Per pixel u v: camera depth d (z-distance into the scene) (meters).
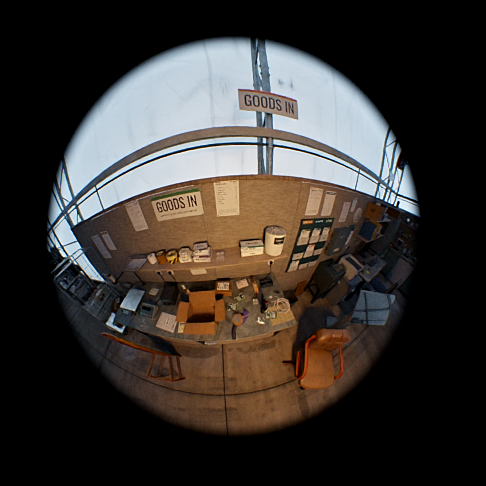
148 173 0.891
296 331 1.216
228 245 1.046
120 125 0.479
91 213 0.888
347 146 0.802
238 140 0.862
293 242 1.123
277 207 0.883
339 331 0.532
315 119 0.683
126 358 0.656
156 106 0.512
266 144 0.662
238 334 0.745
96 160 0.558
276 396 0.497
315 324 1.213
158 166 0.881
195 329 0.667
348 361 0.490
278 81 0.463
